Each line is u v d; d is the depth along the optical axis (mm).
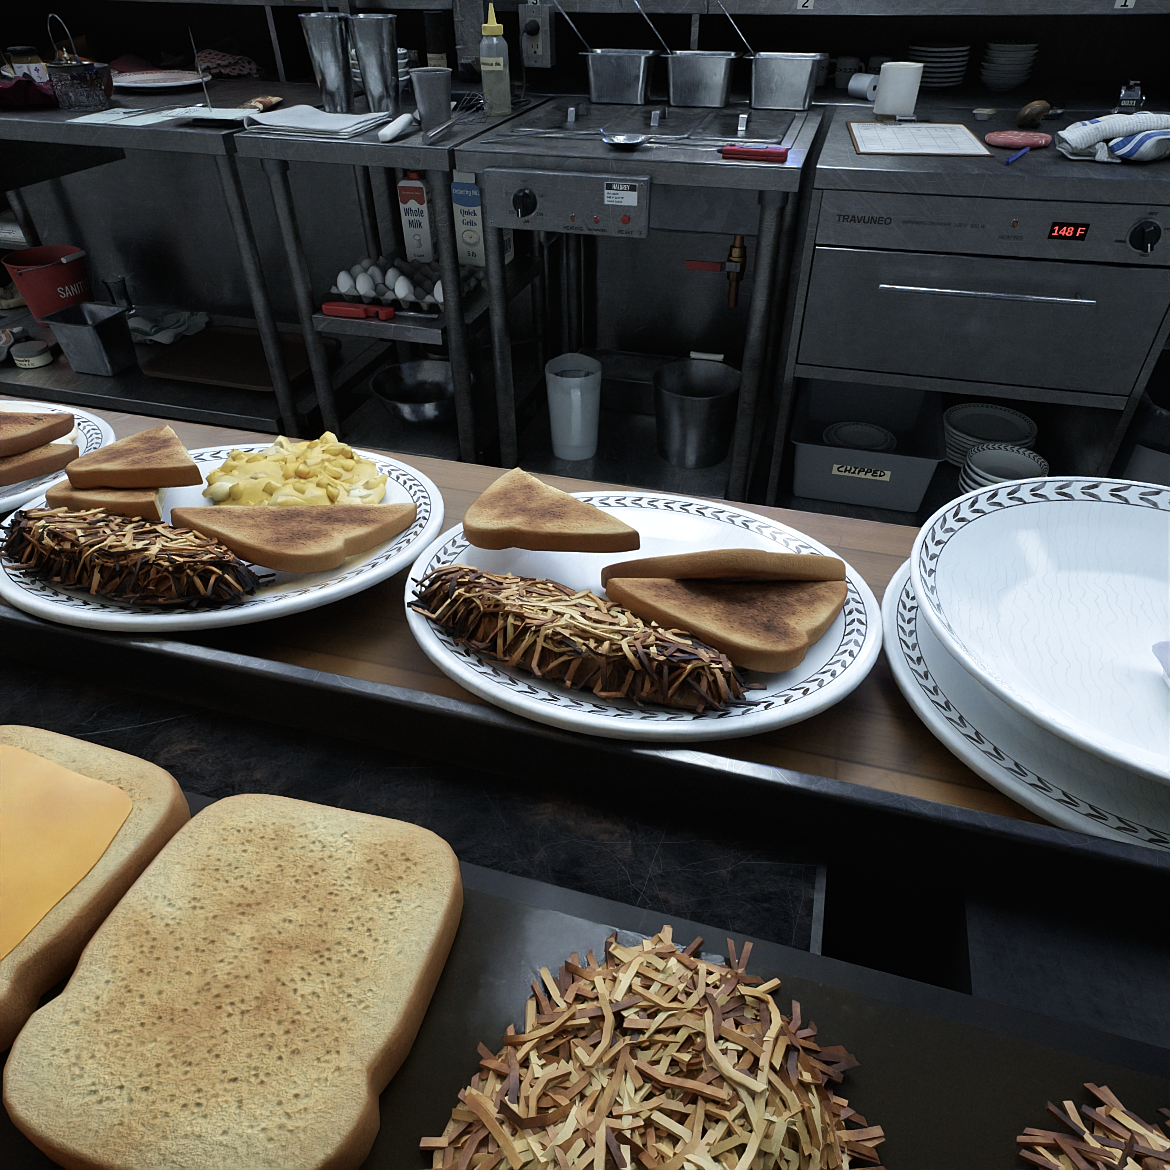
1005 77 1982
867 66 2170
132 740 391
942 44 2062
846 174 1410
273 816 303
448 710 365
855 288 1510
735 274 1749
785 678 392
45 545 431
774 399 2377
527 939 285
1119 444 1552
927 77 2039
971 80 2129
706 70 1839
